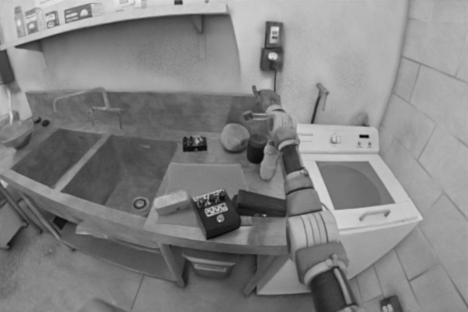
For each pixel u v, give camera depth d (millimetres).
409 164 588
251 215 562
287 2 692
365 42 687
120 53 920
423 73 521
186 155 865
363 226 447
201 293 929
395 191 527
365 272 662
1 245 873
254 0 714
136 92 990
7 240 938
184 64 899
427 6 431
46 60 1009
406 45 610
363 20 645
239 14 753
